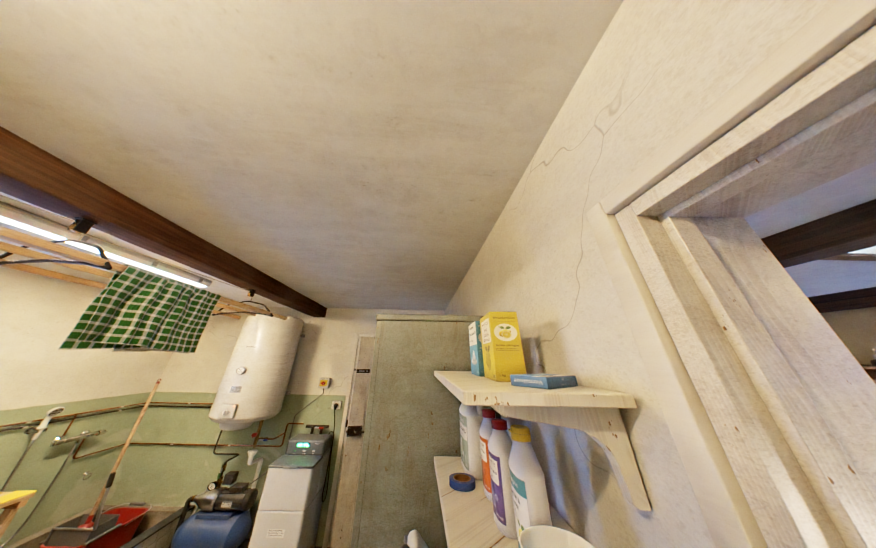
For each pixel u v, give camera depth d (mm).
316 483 1844
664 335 292
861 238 838
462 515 482
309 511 1735
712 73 258
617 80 385
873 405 230
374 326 2723
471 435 669
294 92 521
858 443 216
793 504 196
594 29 413
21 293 1579
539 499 359
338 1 386
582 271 453
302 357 2557
